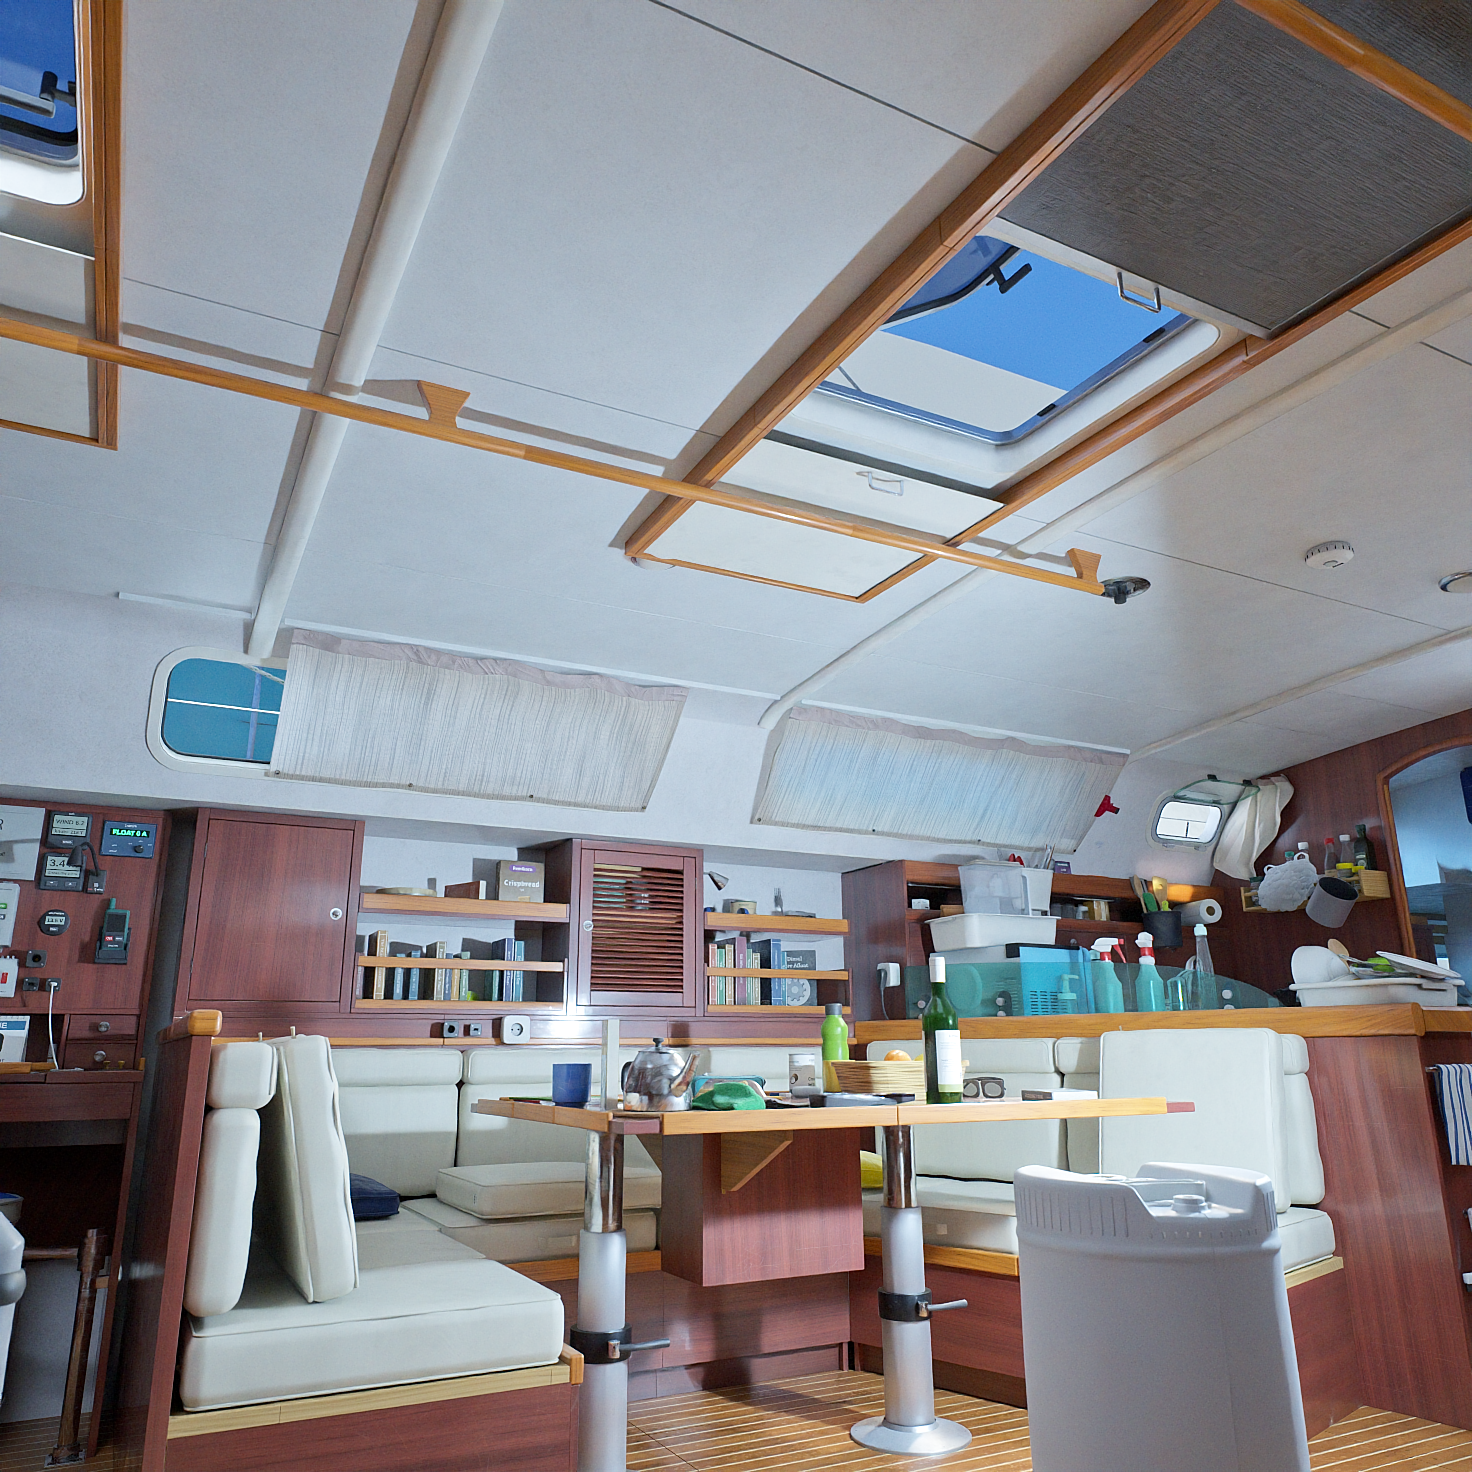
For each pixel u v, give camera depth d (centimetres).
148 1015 330.2
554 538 268.7
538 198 165.6
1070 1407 147.5
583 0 134.2
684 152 157.2
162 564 273.7
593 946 369.5
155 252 175.7
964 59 142.1
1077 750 433.6
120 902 318.3
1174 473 241.7
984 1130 351.5
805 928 407.1
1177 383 211.3
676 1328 289.2
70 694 298.8
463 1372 182.9
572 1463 186.1
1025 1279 159.5
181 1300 166.8
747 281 183.7
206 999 313.3
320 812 335.0
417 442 228.6
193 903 317.5
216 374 191.0
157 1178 219.4
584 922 369.1
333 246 175.0
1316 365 206.9
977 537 273.7
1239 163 155.4
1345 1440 251.2
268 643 310.6
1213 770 472.3
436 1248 236.2
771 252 177.1
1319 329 196.4
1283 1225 266.6
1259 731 427.2
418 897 346.6
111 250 168.0
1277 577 299.0
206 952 316.1
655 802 377.7
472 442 210.8
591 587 294.0
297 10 135.5
